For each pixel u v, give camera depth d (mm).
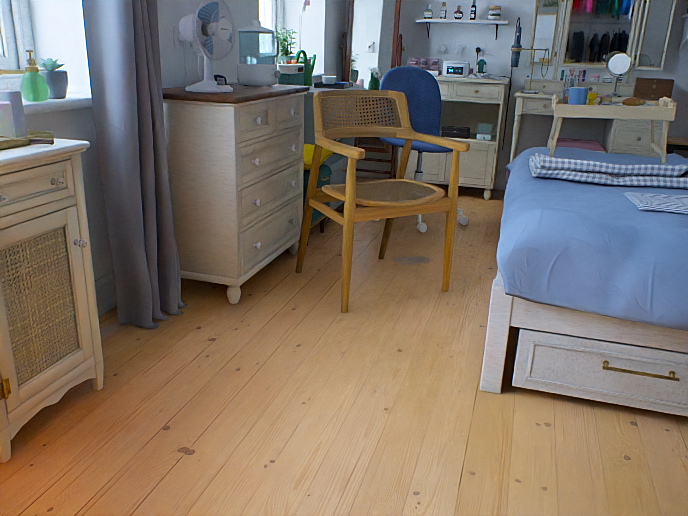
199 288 2668
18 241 1493
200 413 1777
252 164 2472
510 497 1488
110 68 2002
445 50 4569
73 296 1710
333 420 1767
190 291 2633
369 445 1663
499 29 4427
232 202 2357
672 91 4234
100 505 1416
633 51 4151
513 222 1804
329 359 2108
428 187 2648
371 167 5005
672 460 1646
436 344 2242
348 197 2313
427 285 2795
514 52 4344
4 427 1518
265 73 2722
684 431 1776
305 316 2432
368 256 3150
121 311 2293
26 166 1484
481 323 2427
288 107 2762
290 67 3364
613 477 1572
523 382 1904
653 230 1727
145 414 1763
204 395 1868
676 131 4303
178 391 1884
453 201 2579
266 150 2588
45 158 1521
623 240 1691
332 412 1805
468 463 1605
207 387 1911
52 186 1584
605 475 1578
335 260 3074
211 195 2375
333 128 2663
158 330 2272
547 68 4127
